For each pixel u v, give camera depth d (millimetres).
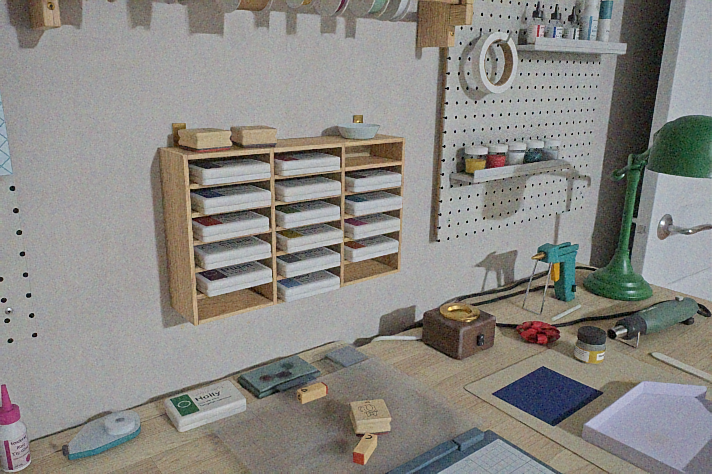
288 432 755
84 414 779
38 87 659
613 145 1462
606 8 1202
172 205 748
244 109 821
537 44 1055
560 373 910
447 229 1110
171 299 810
